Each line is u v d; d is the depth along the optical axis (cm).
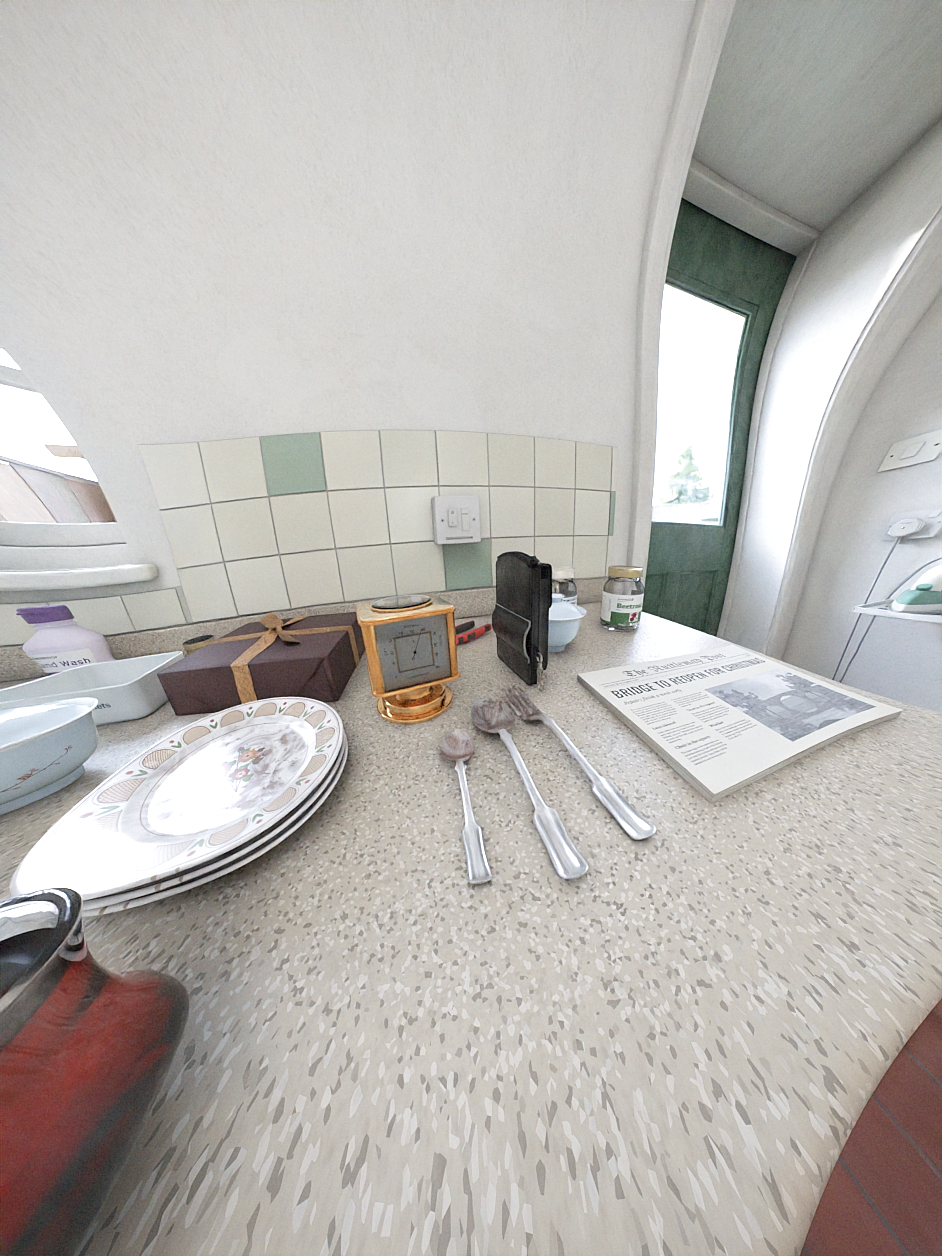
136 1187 7.5
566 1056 8.2
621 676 33.2
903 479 78.7
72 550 47.6
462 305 42.8
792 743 20.1
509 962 10.6
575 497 61.0
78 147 29.5
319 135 32.7
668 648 42.3
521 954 10.9
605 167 42.0
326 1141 7.4
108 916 12.0
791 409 84.6
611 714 27.8
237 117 31.1
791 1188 7.1
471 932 11.8
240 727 23.4
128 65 29.4
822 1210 43.4
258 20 30.6
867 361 73.3
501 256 41.6
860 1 53.9
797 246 77.6
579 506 62.0
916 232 66.9
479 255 40.7
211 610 46.7
